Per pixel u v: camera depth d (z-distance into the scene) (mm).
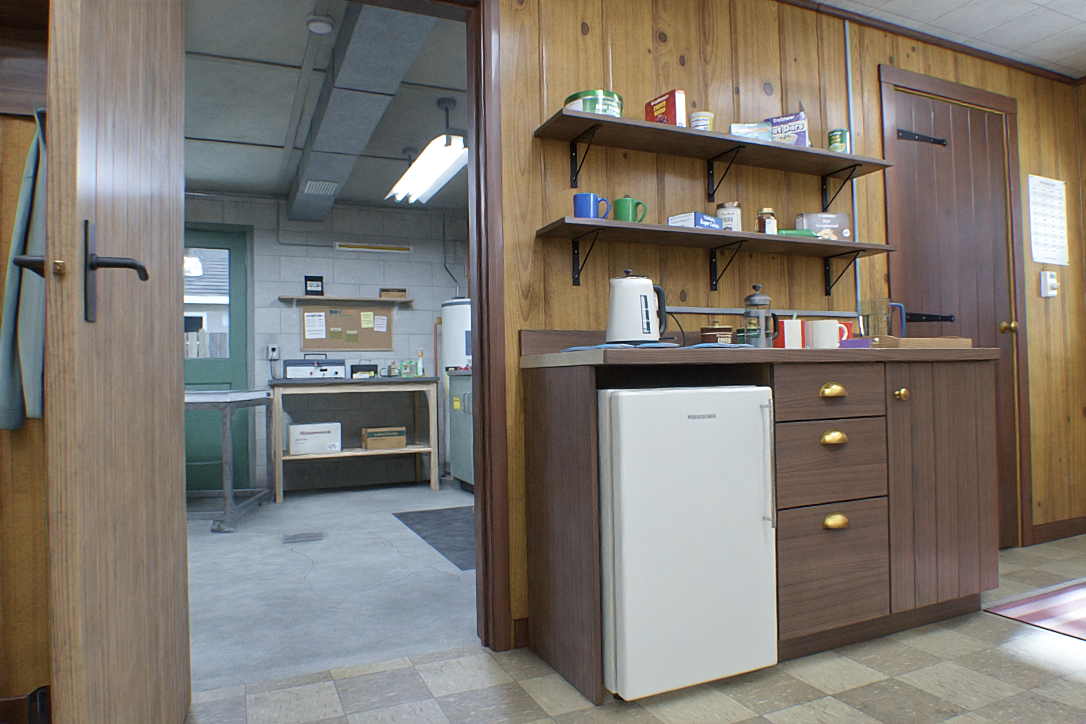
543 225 2244
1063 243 3390
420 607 2561
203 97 3529
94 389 1057
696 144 2329
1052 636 2101
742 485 1845
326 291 5582
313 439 5094
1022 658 1950
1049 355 3320
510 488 2170
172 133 1660
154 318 1466
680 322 2444
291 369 4994
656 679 1721
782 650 1997
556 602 1966
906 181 2942
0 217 1654
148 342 1411
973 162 3130
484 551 2175
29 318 1563
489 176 2159
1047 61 3261
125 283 1241
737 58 2586
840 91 2796
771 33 2657
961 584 2218
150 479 1408
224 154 4427
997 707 1670
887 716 1652
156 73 1485
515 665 2022
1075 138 3470
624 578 1696
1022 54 3190
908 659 1980
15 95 1656
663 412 1751
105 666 1074
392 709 1757
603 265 2326
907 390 2137
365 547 3510
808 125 2718
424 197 4573
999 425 3148
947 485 2201
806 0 2699
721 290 2520
